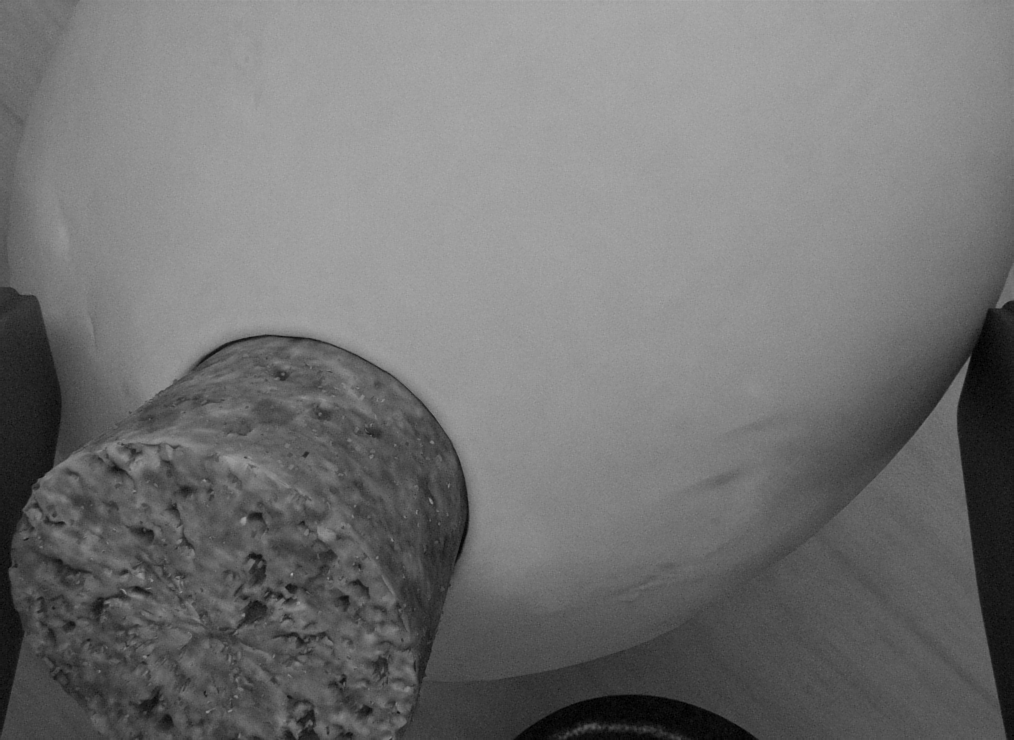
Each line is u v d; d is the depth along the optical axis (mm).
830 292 130
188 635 124
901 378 137
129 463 119
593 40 125
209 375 126
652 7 125
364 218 128
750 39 125
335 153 129
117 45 143
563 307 127
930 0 129
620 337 128
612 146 125
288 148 130
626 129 125
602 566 137
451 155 127
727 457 134
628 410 130
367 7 129
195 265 132
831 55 126
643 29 125
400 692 121
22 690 316
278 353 129
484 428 130
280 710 125
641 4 125
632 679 313
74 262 144
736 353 129
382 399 127
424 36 127
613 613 143
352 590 119
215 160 133
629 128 125
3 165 323
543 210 126
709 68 125
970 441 147
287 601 121
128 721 129
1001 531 138
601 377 129
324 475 119
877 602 313
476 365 128
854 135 127
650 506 134
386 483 122
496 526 133
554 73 125
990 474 141
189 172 134
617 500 134
